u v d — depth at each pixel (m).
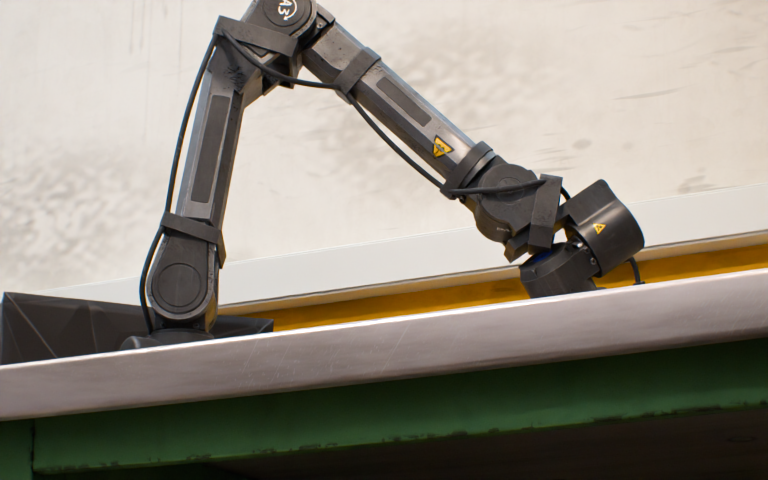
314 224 2.351
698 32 2.165
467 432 1.204
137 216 2.489
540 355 1.138
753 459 1.650
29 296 1.922
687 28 2.174
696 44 2.163
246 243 2.393
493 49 2.292
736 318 1.083
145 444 1.321
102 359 1.296
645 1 2.209
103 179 2.533
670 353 1.151
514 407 1.192
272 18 1.736
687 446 1.584
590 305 1.130
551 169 2.212
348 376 1.198
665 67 2.174
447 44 2.326
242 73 1.732
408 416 1.227
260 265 2.325
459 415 1.209
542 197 1.699
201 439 1.299
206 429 1.300
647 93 2.177
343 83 1.739
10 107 2.652
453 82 2.307
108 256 2.495
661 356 1.153
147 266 1.658
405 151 2.315
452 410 1.213
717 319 1.089
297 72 1.798
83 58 2.608
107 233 2.506
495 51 2.290
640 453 1.615
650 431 1.516
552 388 1.183
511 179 1.706
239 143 2.439
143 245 2.471
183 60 2.520
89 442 1.345
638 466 1.679
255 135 2.430
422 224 2.276
